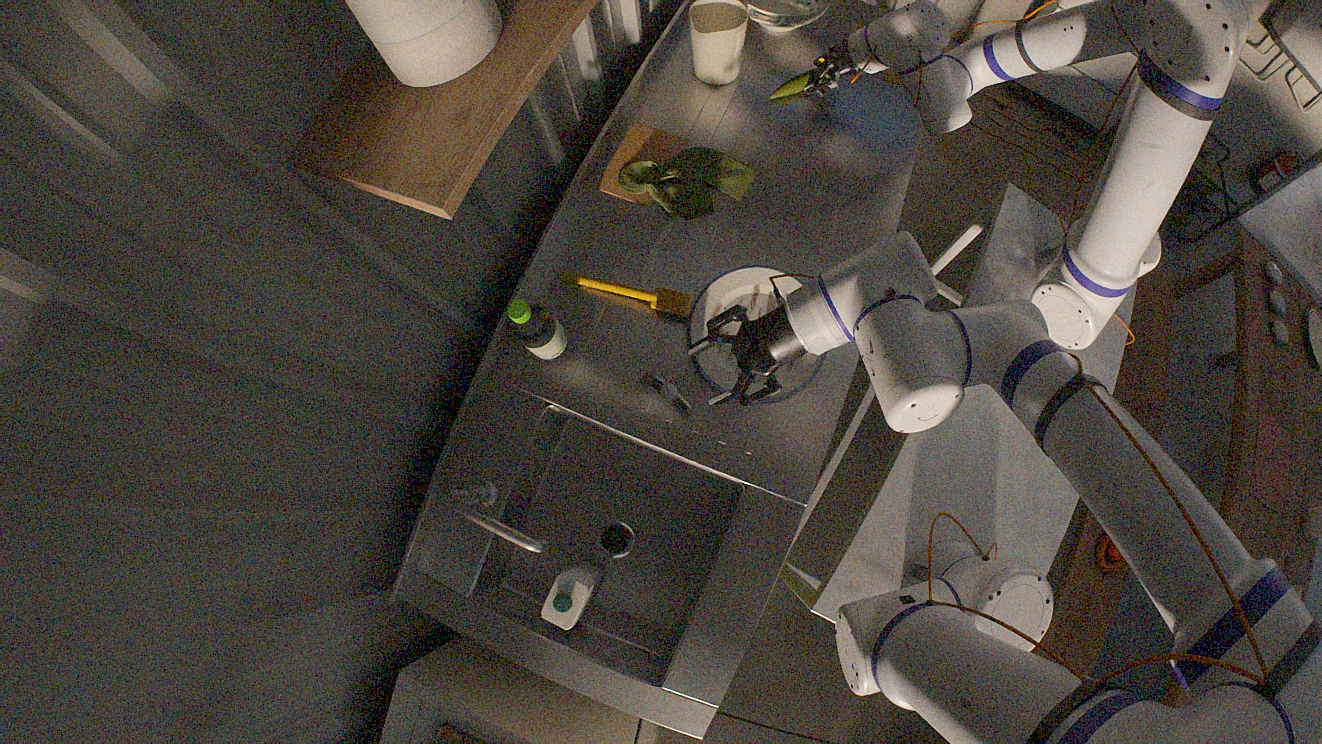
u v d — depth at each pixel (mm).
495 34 412
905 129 1081
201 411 414
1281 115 1239
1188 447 1759
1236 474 1027
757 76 1114
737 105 1094
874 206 1035
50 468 211
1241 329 1193
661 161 1058
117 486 298
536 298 999
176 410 378
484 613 865
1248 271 1167
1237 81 1321
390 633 1016
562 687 1173
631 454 1094
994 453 997
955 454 1000
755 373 769
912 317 609
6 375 156
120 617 292
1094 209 683
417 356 850
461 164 392
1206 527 284
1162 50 388
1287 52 903
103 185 226
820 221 1027
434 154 395
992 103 2159
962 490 983
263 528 556
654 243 1020
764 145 1069
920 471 994
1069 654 1200
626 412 948
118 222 254
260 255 449
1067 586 1253
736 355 780
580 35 893
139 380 321
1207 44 323
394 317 748
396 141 400
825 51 1135
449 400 1017
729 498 1071
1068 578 1260
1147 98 467
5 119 100
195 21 247
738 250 1013
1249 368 1088
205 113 292
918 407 567
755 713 1600
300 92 411
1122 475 376
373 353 721
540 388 960
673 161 1054
